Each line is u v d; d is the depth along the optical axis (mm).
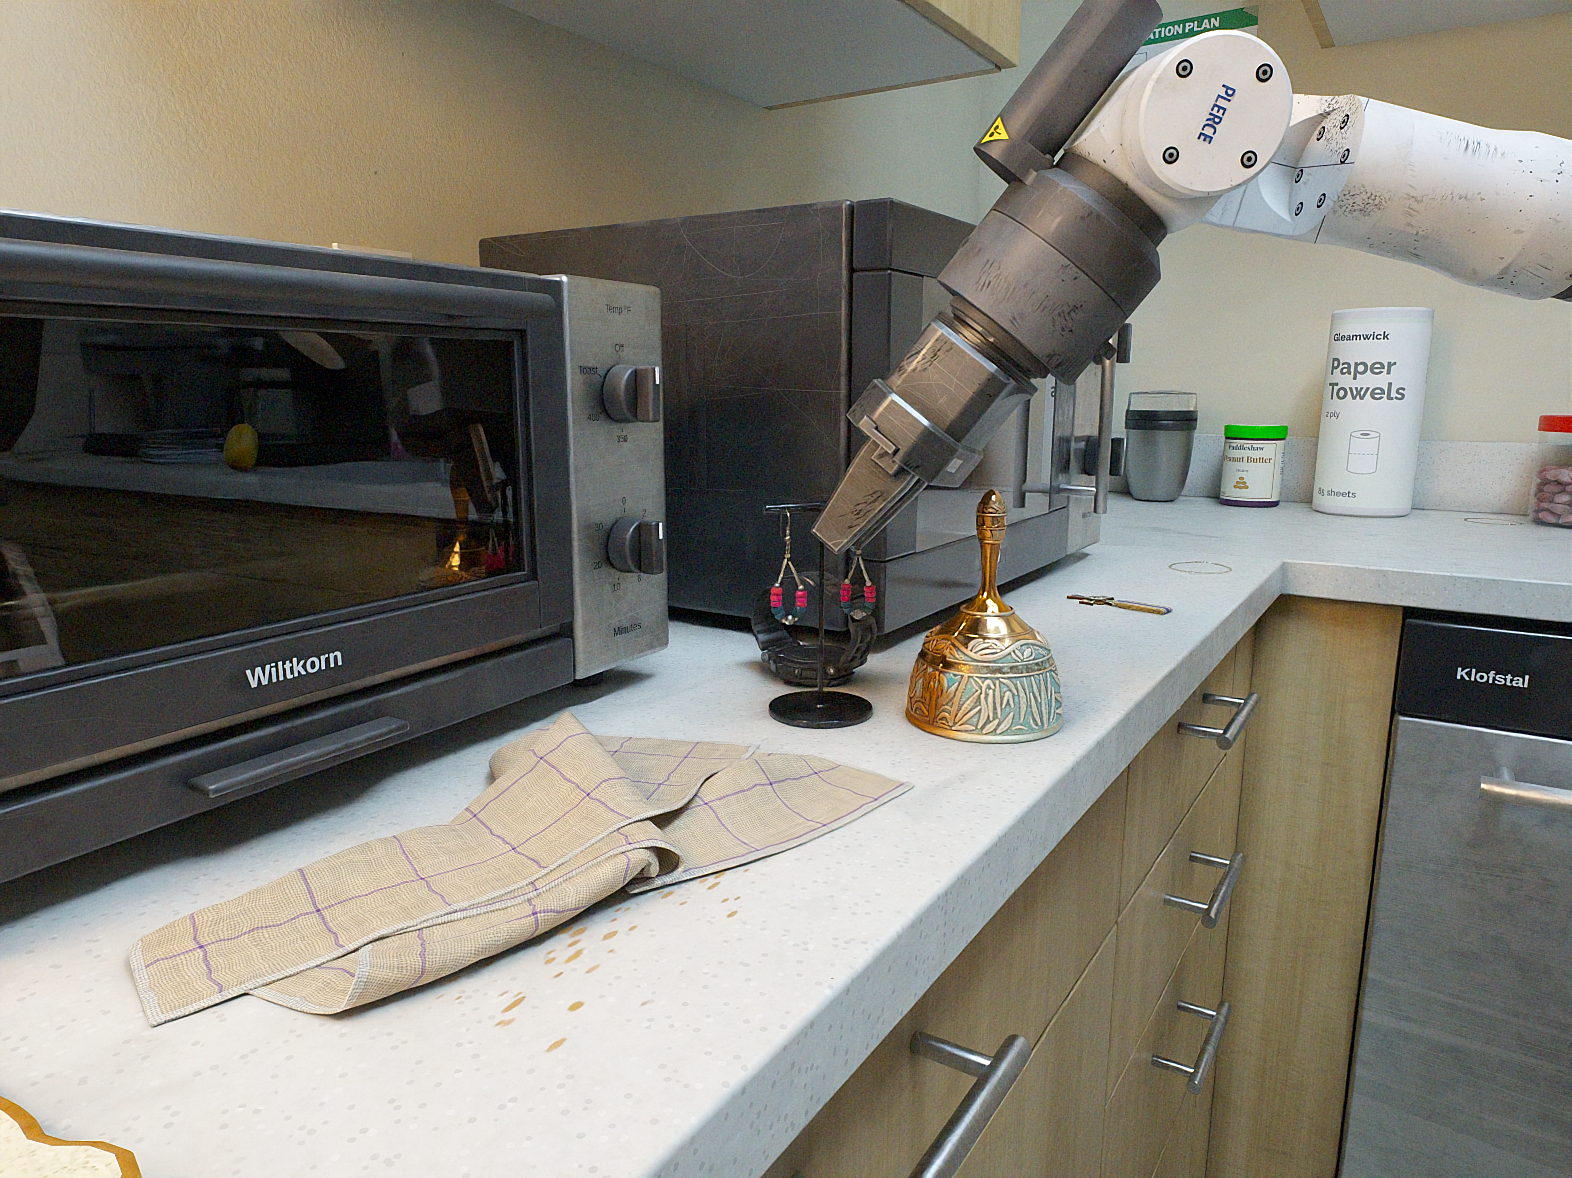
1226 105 439
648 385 559
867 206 647
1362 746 1096
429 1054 283
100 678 356
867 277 655
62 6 644
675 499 769
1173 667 676
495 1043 287
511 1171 241
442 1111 261
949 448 497
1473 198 477
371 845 385
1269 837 1162
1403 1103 1116
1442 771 1045
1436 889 1065
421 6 855
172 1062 279
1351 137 481
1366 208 484
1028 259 482
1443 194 477
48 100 643
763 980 318
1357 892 1122
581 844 382
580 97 1013
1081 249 476
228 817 437
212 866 392
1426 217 483
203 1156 245
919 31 990
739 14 945
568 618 555
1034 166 489
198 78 715
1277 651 1126
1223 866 924
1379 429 1397
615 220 1072
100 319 348
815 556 710
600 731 545
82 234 337
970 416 499
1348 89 1503
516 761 461
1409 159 473
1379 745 1087
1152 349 1708
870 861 397
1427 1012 1088
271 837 417
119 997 309
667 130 1124
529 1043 287
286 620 420
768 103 1245
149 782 375
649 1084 271
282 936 337
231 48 732
